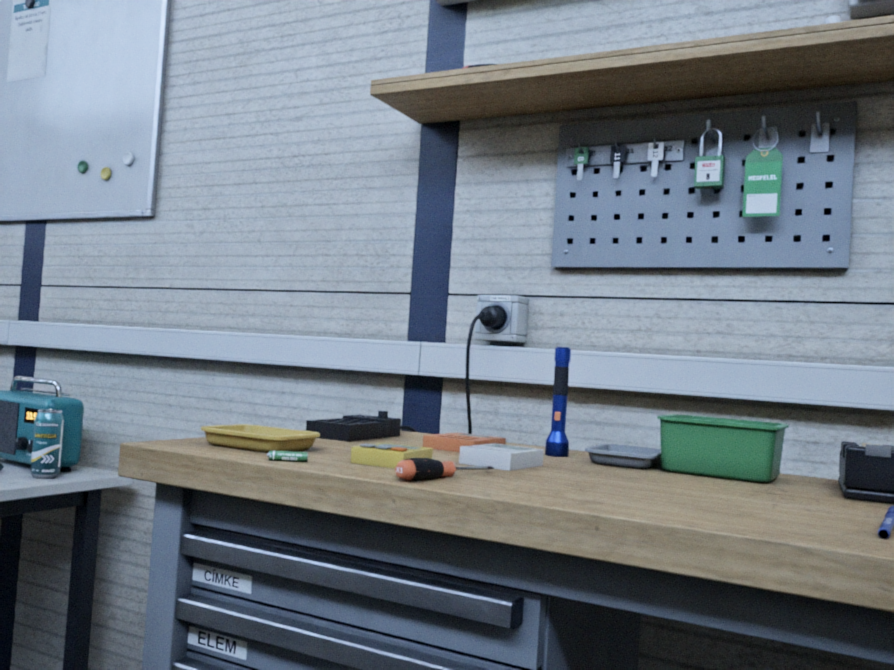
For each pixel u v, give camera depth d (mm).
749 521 707
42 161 1978
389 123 1534
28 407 1697
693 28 1281
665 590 712
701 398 1244
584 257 1323
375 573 838
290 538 901
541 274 1375
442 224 1469
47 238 1971
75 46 1945
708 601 695
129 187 1833
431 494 773
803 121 1182
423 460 820
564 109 1362
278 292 1634
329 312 1574
